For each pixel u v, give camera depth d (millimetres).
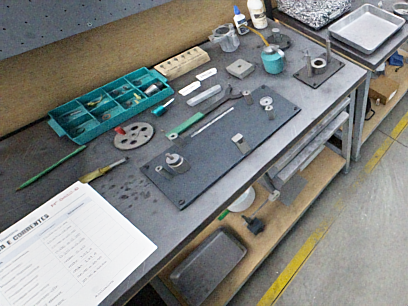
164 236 528
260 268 1257
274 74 865
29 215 527
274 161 685
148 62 819
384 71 1976
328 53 881
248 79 837
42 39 588
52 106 678
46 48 614
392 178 1638
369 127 1644
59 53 638
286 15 1103
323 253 1327
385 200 1541
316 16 1013
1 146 613
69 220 528
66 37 633
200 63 854
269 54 809
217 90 783
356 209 1489
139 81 780
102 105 686
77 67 680
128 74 760
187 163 607
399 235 1422
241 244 1119
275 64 833
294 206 1280
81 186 573
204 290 1031
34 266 475
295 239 1355
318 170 1418
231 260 1106
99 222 532
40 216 528
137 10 709
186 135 683
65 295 454
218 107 753
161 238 525
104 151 631
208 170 617
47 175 581
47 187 565
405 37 1094
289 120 749
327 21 1070
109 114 694
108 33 698
